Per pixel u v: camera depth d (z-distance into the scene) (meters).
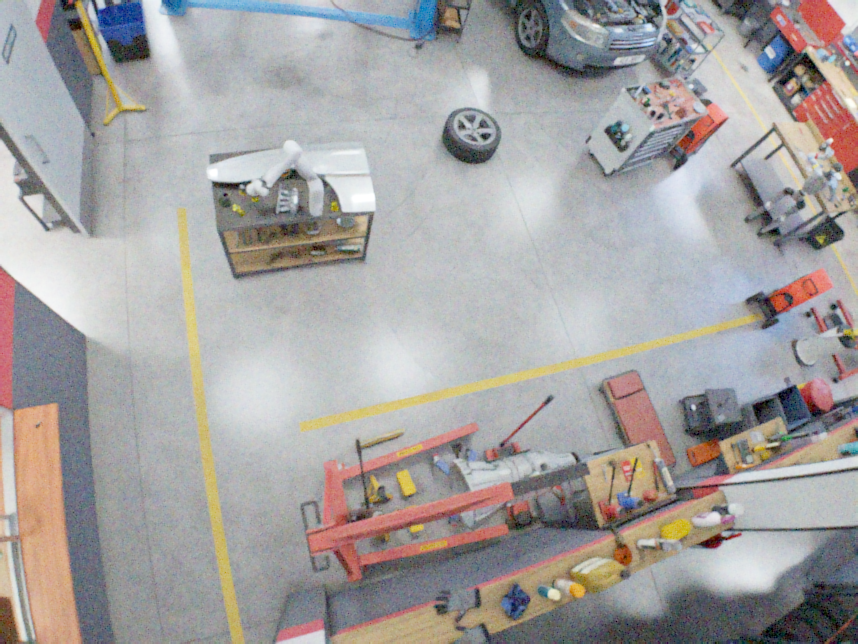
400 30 5.612
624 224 5.156
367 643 2.072
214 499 3.324
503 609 2.248
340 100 4.978
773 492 2.392
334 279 4.178
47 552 2.147
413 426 3.833
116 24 4.461
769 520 2.429
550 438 4.039
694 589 3.781
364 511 2.889
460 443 3.616
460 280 4.445
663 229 5.262
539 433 4.036
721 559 3.932
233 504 3.340
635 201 5.330
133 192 4.086
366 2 5.700
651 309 4.793
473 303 4.381
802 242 5.783
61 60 3.600
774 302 4.894
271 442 3.560
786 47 6.815
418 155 4.909
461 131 4.869
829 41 6.380
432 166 4.893
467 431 3.702
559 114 5.615
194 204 4.168
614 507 2.866
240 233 3.647
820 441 3.054
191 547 3.170
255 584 3.171
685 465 4.209
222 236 3.345
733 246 5.427
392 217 4.552
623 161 4.968
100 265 3.777
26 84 2.829
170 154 4.309
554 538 3.150
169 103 4.525
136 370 3.538
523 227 4.840
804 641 3.137
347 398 3.807
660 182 5.551
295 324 3.949
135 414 3.419
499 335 4.312
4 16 2.442
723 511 2.574
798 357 4.980
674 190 5.554
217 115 4.584
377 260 4.341
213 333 3.776
